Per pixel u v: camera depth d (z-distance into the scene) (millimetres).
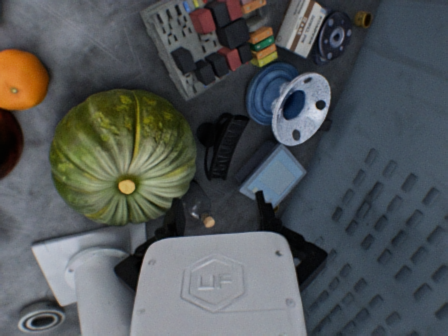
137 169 253
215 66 282
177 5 247
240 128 364
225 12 252
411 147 418
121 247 437
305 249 184
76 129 228
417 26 396
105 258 409
